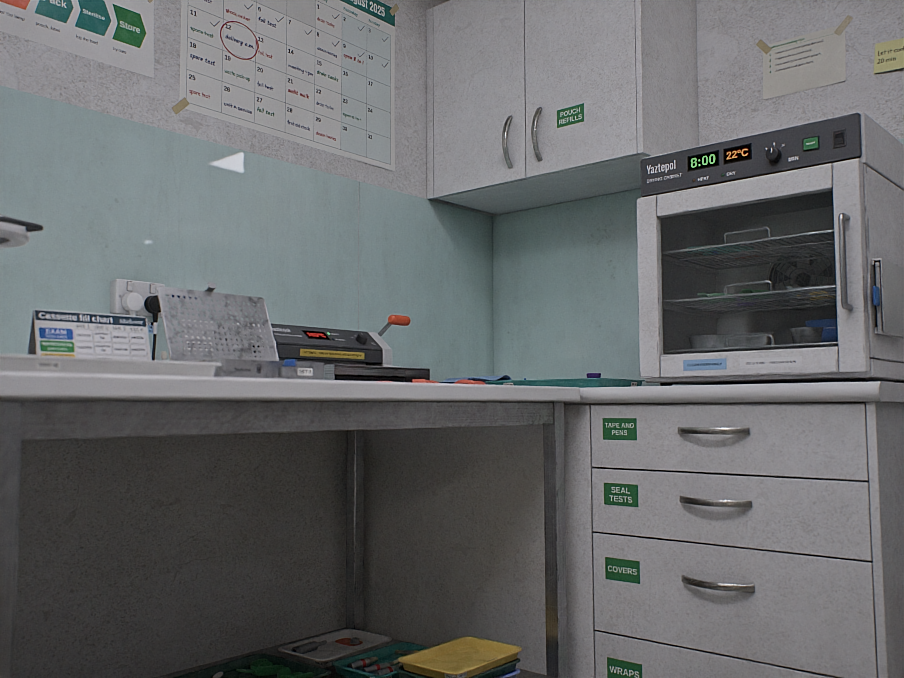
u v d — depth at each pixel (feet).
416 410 5.213
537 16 8.092
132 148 6.449
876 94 7.150
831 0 7.426
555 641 6.197
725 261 7.106
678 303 6.839
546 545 6.287
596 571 6.373
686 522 5.935
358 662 6.301
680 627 5.927
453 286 9.132
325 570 7.660
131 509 6.323
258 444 7.187
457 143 8.661
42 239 5.918
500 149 8.299
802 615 5.411
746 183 6.173
